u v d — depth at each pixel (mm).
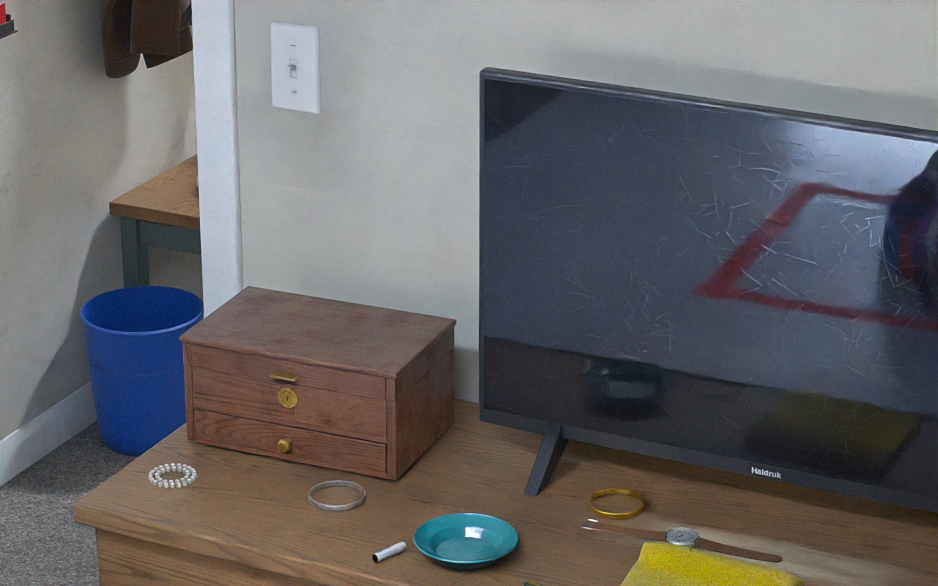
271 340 2860
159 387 4693
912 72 2661
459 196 2971
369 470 2835
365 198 3031
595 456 2897
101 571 2811
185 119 5073
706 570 2587
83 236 4790
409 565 2641
